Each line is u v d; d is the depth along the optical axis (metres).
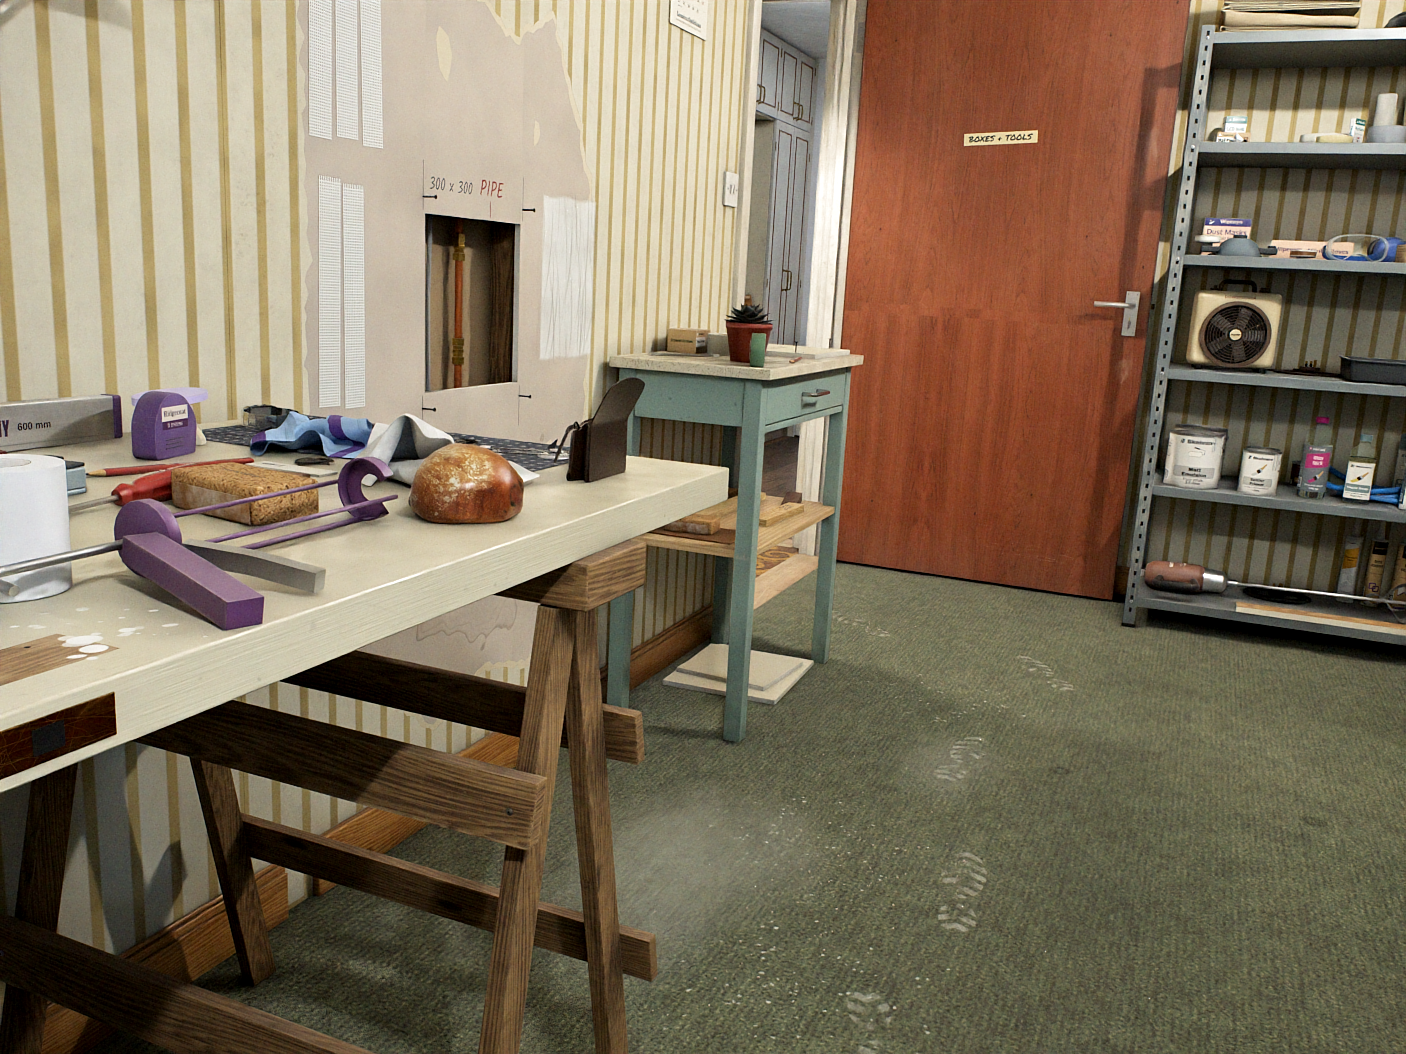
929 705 2.955
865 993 1.741
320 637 0.769
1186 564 3.809
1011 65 3.866
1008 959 1.850
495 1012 1.108
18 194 1.302
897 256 4.121
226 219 1.577
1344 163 3.523
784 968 1.793
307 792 1.883
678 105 2.793
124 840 1.556
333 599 0.782
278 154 1.647
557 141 2.318
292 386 1.732
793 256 7.494
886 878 2.082
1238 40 3.358
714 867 2.088
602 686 2.794
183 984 1.250
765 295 7.132
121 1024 1.264
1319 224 3.737
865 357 4.228
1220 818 2.397
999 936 1.914
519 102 2.178
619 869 2.063
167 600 0.760
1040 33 3.815
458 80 2.001
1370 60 3.501
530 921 1.131
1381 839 2.341
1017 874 2.121
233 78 1.556
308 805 1.890
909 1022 1.678
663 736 2.666
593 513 1.104
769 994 1.726
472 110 2.049
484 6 2.041
